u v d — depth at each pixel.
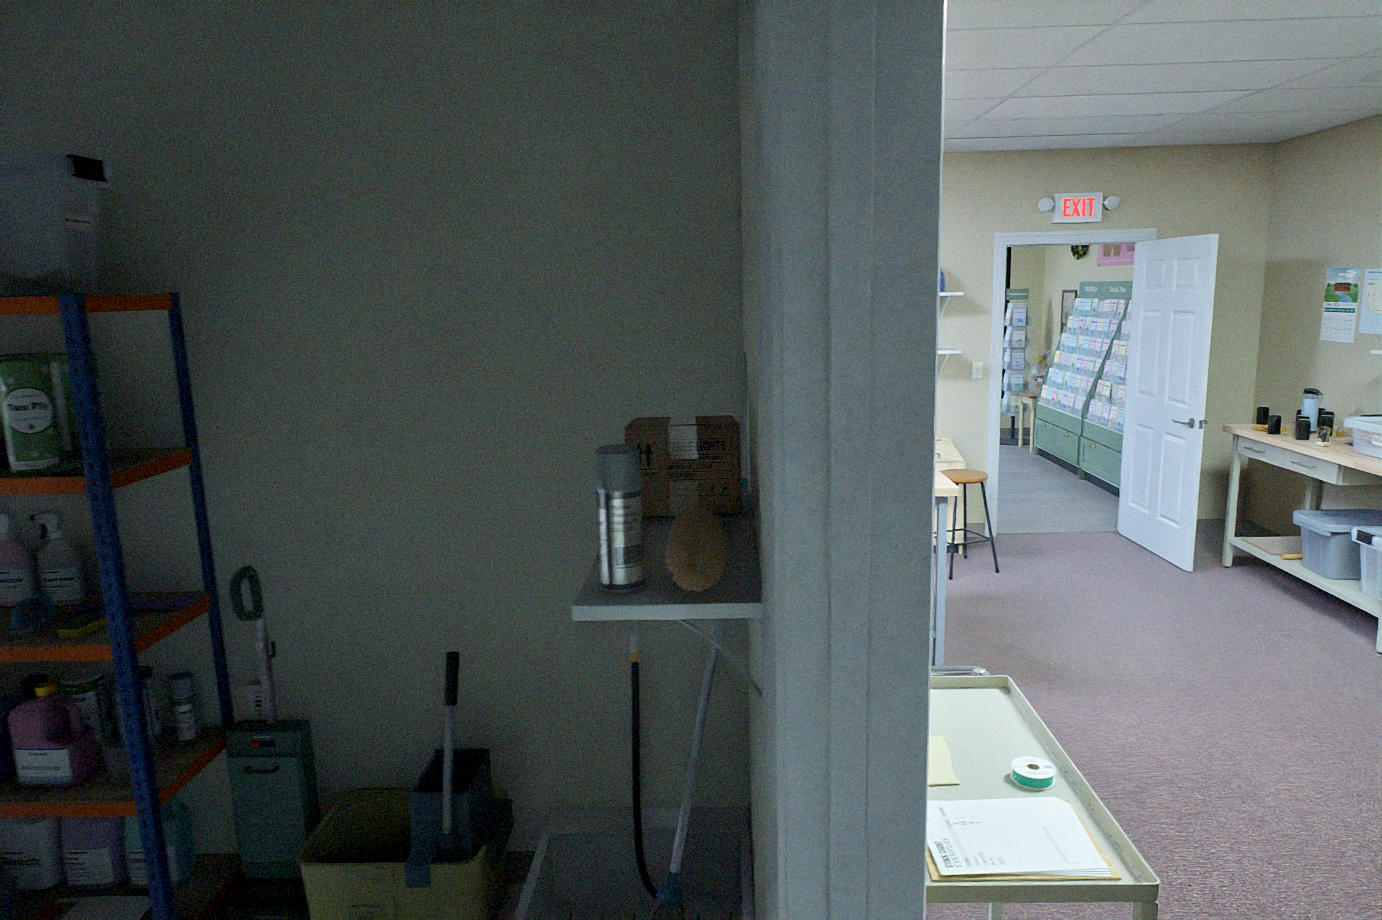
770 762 0.854
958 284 6.229
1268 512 6.177
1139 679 4.153
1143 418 6.108
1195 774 3.349
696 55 2.382
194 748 2.634
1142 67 3.779
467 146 2.438
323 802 2.811
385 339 2.540
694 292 2.495
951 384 6.357
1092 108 4.662
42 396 2.246
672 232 2.467
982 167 6.083
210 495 2.637
